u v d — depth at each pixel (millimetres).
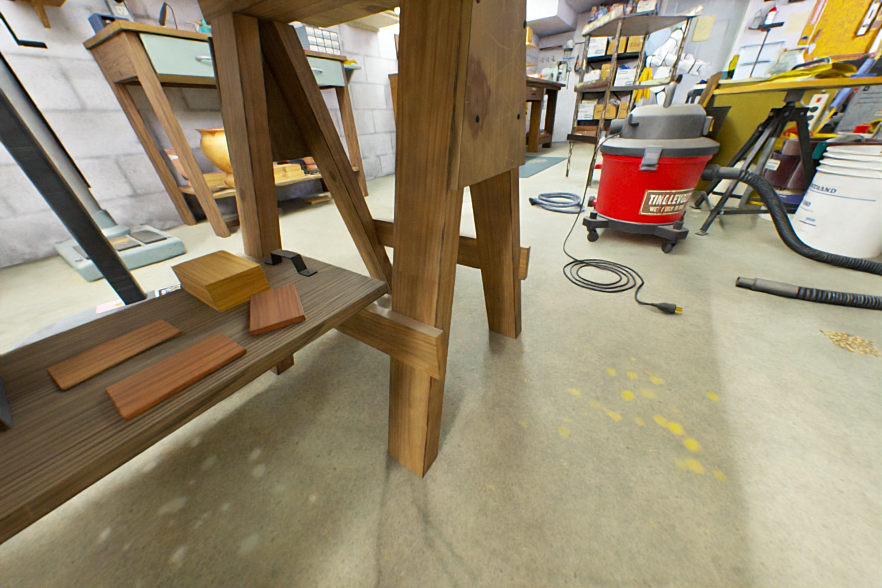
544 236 1390
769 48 2812
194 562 394
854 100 1802
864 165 989
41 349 340
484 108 327
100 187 1472
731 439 514
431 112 314
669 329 775
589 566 377
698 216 1566
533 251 1243
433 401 435
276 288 428
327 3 440
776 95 1683
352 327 469
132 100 1422
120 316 394
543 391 616
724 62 4314
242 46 476
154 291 730
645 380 632
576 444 516
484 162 358
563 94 5469
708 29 4252
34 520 204
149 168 1598
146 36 1127
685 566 374
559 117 5673
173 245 1297
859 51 3627
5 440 240
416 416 447
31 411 265
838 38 3663
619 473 472
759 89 1090
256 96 509
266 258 547
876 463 472
